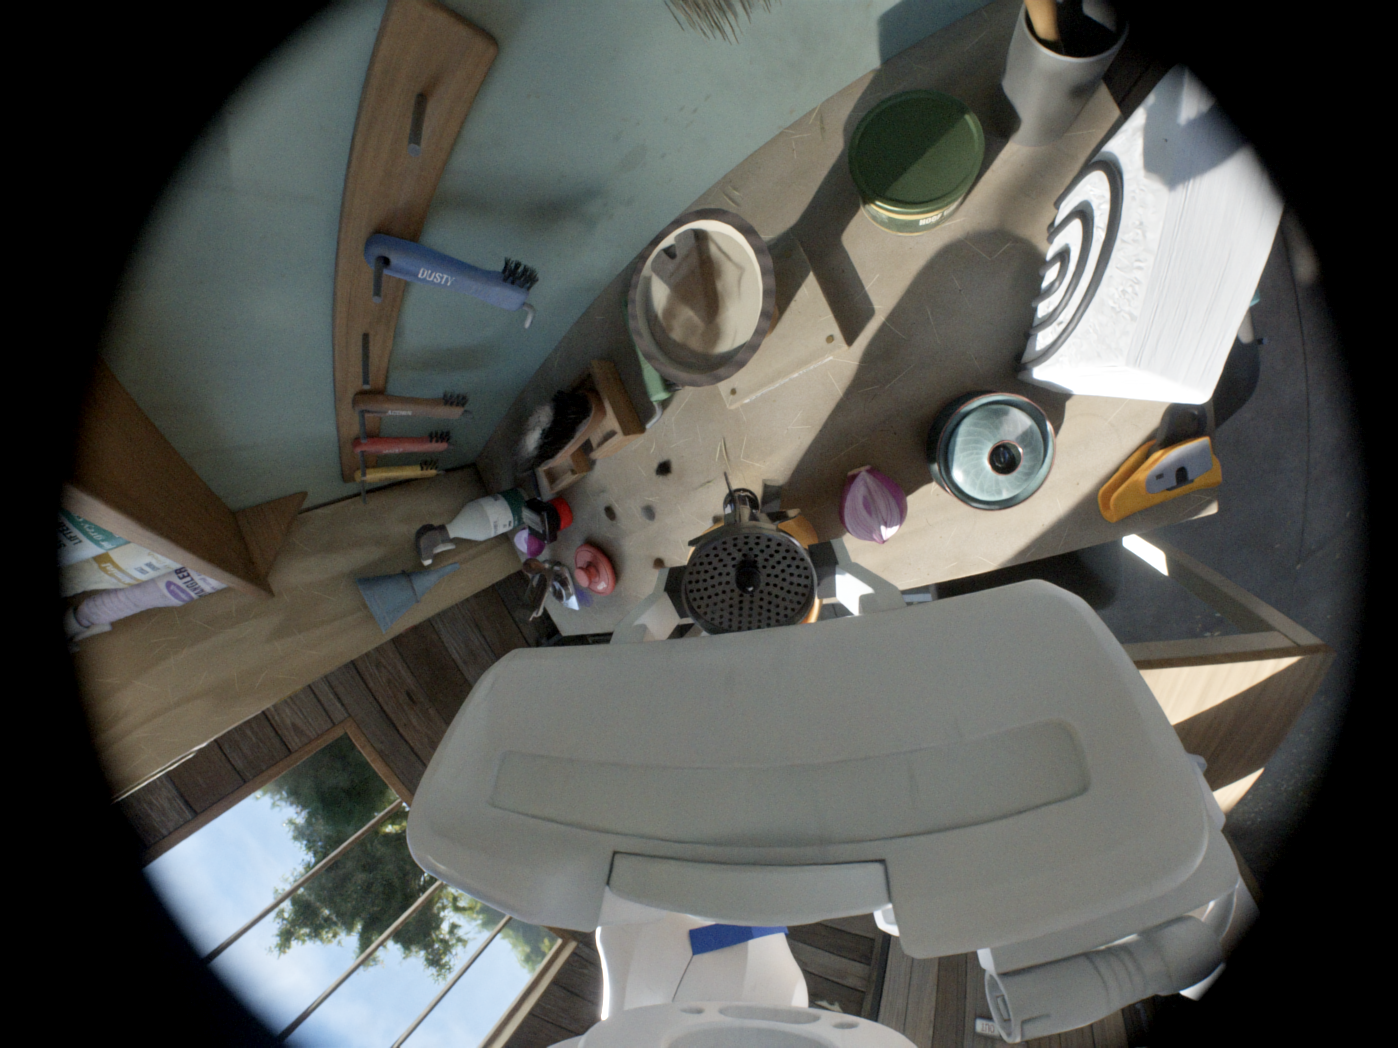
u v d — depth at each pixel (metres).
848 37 0.134
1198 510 0.171
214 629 0.283
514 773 0.071
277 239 0.108
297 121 0.065
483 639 1.527
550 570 0.655
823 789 0.055
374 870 7.441
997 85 0.123
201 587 0.227
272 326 0.155
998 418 0.203
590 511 0.570
